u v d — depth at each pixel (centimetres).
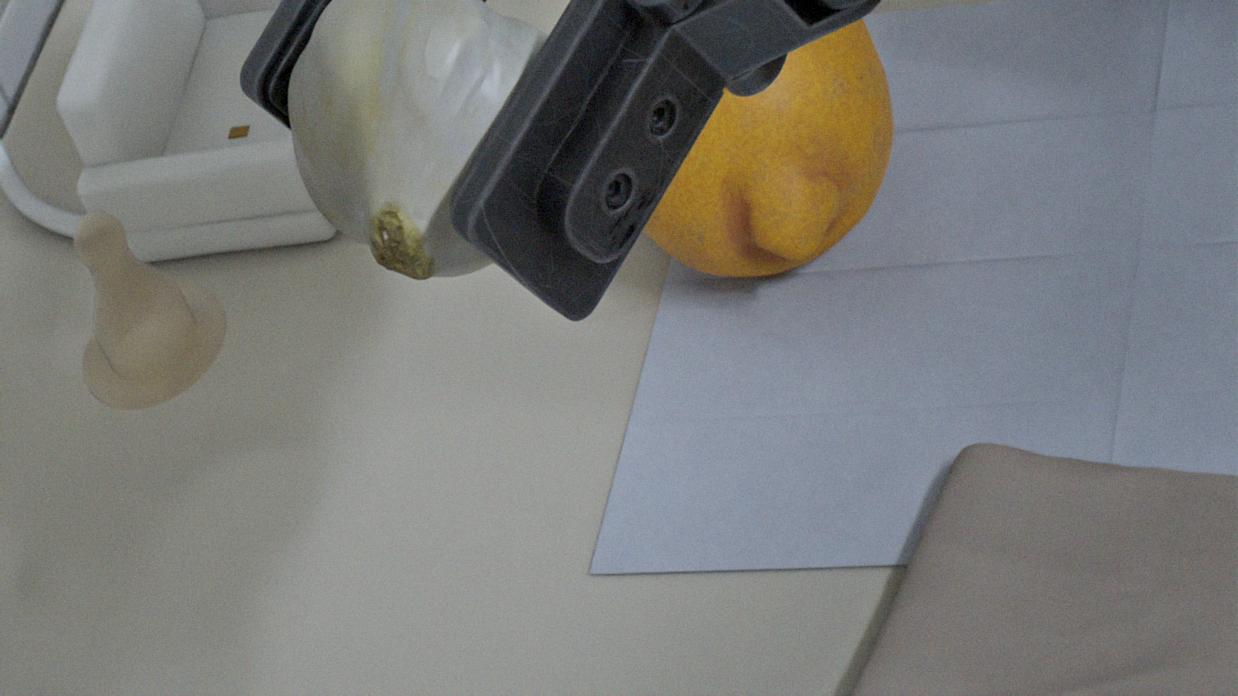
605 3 46.8
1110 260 76.5
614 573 75.8
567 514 77.8
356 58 48.2
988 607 69.9
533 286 47.6
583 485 78.3
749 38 47.0
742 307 80.4
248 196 88.0
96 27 90.6
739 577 74.2
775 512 75.1
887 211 80.8
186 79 94.0
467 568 77.8
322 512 81.1
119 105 89.8
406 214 48.0
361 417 83.1
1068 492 71.0
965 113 82.2
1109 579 69.2
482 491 79.5
